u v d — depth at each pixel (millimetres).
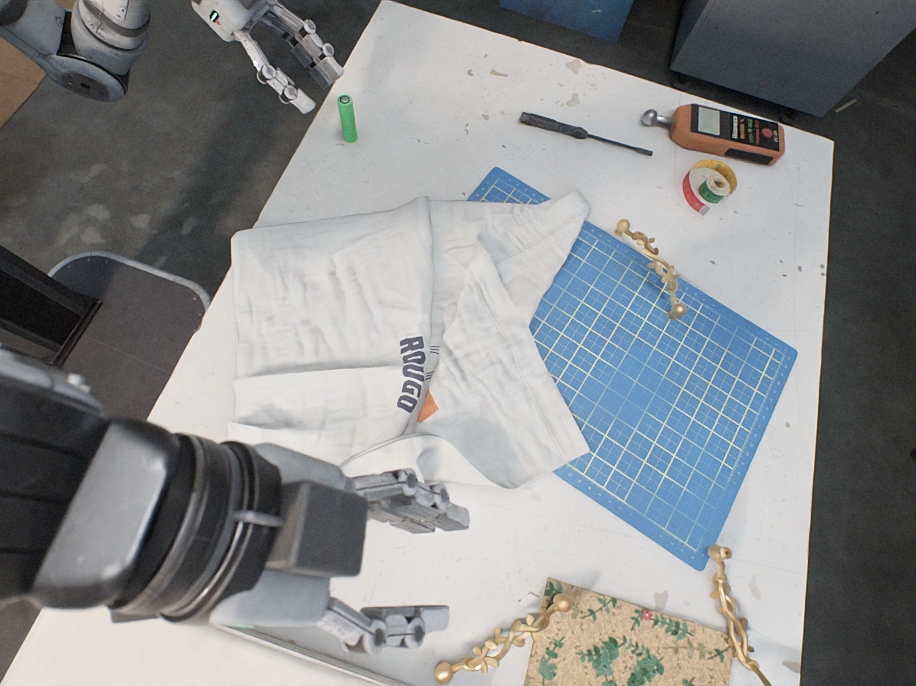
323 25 1857
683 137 679
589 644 473
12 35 609
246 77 1745
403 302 566
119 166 1584
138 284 1181
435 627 272
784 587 509
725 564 512
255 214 1564
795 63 1627
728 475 540
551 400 551
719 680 472
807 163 704
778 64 1647
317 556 178
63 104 1648
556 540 507
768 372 586
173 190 1570
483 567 493
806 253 651
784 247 652
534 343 566
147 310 1161
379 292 581
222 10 506
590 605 485
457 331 558
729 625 486
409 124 670
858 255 1696
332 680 425
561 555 503
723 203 668
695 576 505
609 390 563
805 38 1551
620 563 504
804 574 514
